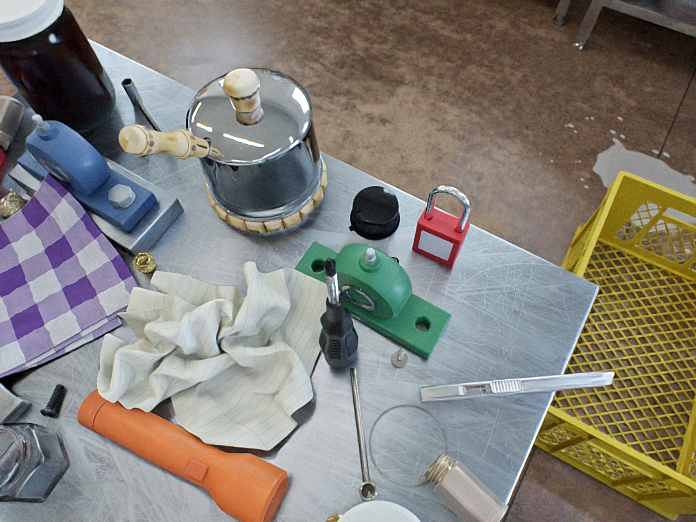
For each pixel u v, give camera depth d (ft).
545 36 5.702
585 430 2.926
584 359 3.965
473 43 5.670
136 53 5.699
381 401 1.203
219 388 1.222
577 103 5.220
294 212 1.369
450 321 1.294
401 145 5.004
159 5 6.086
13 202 1.425
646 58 5.509
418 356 1.252
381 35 5.760
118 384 1.100
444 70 5.480
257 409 1.193
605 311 4.139
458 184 4.771
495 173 4.823
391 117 5.178
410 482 1.119
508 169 4.842
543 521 3.446
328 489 1.116
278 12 5.983
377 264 1.113
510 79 5.398
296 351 1.248
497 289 1.333
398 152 4.964
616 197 3.979
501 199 4.683
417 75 5.452
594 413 3.772
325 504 1.102
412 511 1.092
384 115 5.193
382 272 1.125
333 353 1.126
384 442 1.159
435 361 1.246
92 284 1.342
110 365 1.150
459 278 1.350
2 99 1.578
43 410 1.172
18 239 1.406
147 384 1.195
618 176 3.764
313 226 1.435
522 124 5.102
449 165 4.878
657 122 5.081
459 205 4.660
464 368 1.236
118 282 1.345
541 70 5.453
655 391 3.839
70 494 1.120
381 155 4.950
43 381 1.241
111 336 1.168
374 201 1.380
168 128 1.617
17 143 1.600
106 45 5.772
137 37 5.825
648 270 4.290
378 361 1.248
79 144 1.256
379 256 1.138
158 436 1.083
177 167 1.543
